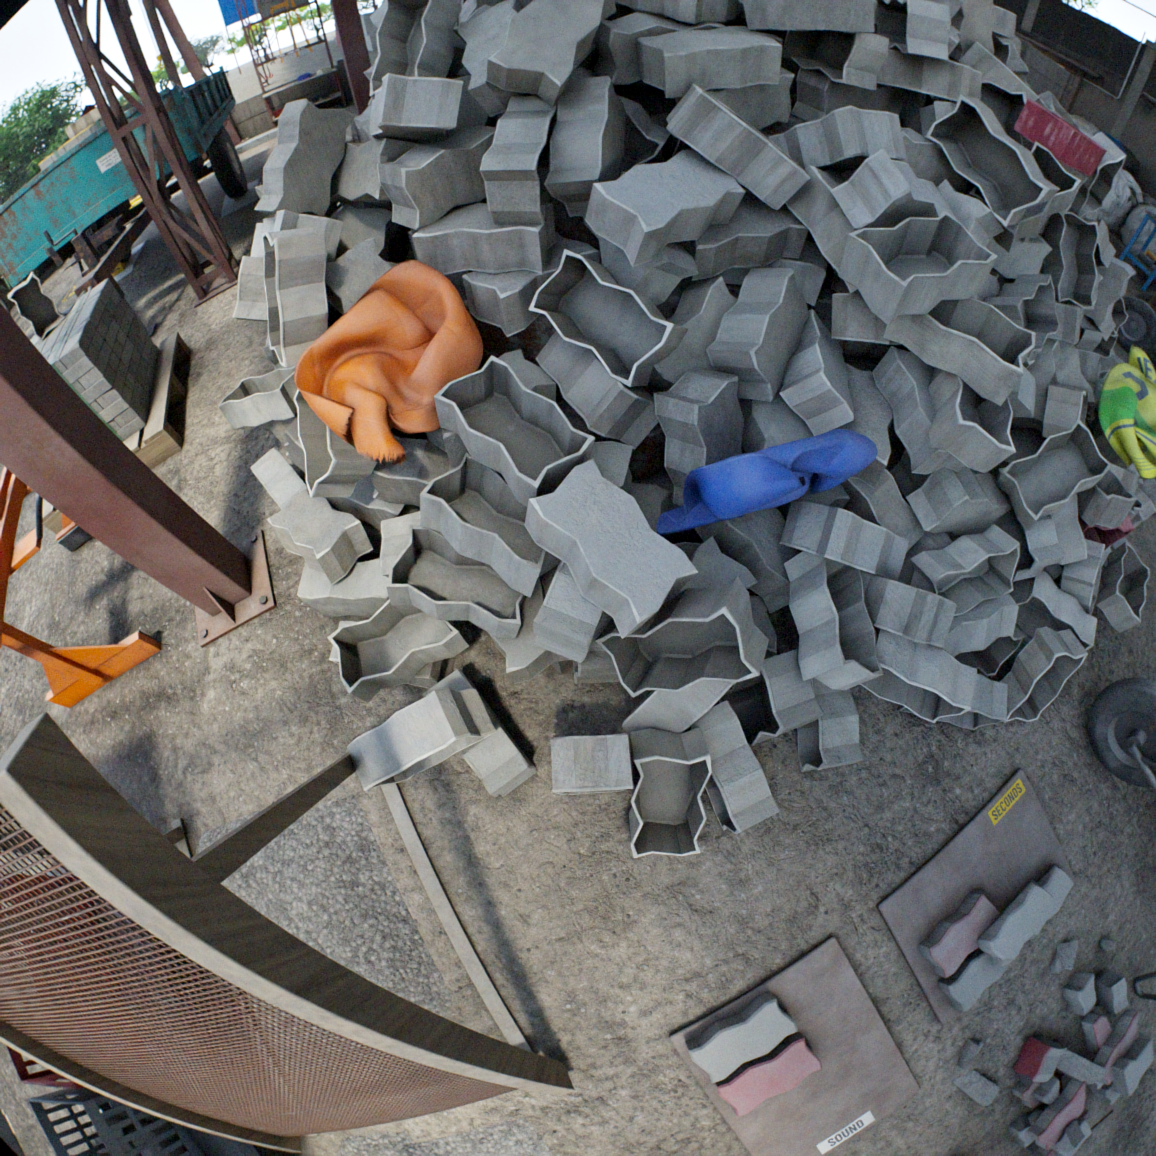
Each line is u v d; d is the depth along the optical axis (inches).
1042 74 106.07
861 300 34.35
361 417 32.88
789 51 30.11
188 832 40.15
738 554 44.23
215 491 58.80
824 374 34.96
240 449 61.87
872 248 25.54
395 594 37.28
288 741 45.08
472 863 40.81
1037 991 30.86
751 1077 29.23
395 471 40.27
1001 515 40.81
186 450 62.62
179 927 10.43
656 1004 35.16
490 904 39.23
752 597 47.11
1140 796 38.65
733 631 35.88
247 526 56.13
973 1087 26.43
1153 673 45.51
